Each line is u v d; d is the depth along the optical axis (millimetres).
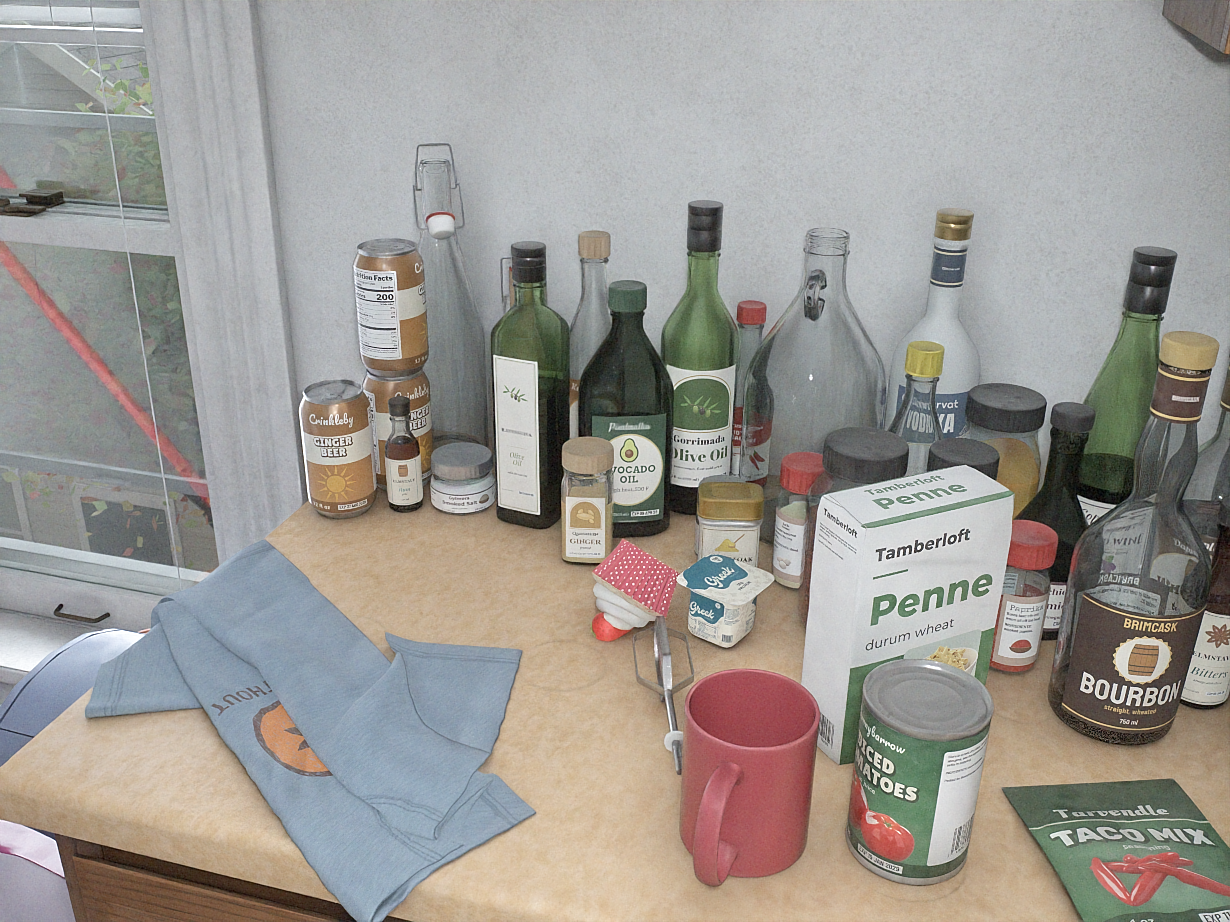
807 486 986
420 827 749
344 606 1002
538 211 1203
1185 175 1023
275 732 836
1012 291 1103
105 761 818
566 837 756
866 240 1122
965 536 781
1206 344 747
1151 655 804
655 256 1187
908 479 807
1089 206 1055
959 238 1039
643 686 903
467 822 764
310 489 1136
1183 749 839
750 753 685
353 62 1194
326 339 1334
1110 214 1053
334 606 998
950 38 1032
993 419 995
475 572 1055
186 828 766
